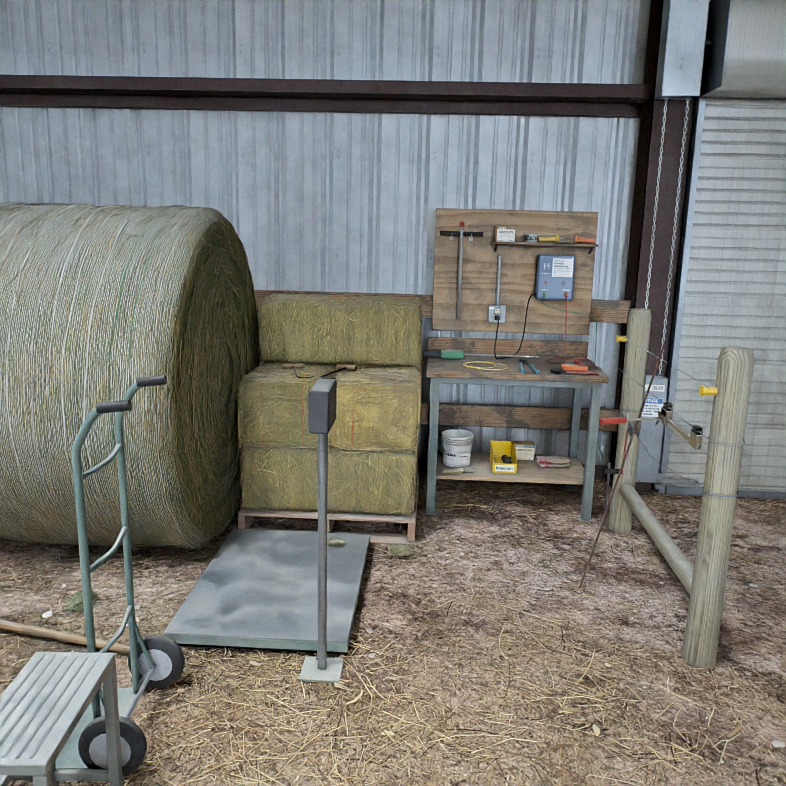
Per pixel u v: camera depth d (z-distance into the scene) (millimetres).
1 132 4900
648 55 4550
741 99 4379
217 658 2905
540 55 4593
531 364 4328
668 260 4519
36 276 3215
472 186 4810
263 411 3922
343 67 4670
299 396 3895
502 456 4698
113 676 2097
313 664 2860
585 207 4768
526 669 2883
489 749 2436
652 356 4647
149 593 3397
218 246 3778
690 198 4457
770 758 2426
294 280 4968
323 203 4870
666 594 3507
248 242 4932
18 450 3189
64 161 4886
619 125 4683
